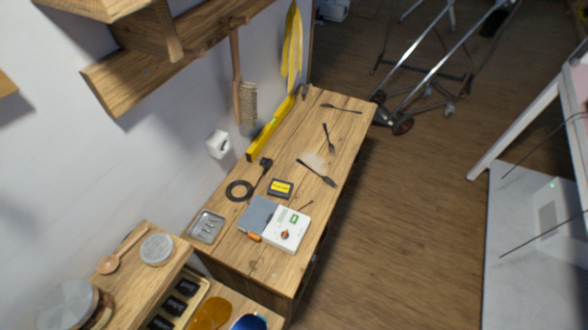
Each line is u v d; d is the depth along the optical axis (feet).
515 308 4.028
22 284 1.434
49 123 1.274
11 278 1.373
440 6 13.023
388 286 4.952
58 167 1.382
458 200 6.113
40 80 1.184
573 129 3.479
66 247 1.586
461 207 5.998
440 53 10.227
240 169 3.157
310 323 4.579
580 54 4.046
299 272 2.418
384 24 11.795
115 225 1.867
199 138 2.398
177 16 1.688
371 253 5.346
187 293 2.552
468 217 5.841
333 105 3.842
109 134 1.577
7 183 1.211
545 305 4.056
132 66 1.477
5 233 1.275
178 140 2.152
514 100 8.409
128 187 1.852
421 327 4.538
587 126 3.264
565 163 6.798
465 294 4.864
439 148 7.126
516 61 9.846
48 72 1.200
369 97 7.440
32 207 1.340
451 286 4.949
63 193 1.454
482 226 5.707
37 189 1.330
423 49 10.418
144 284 1.756
